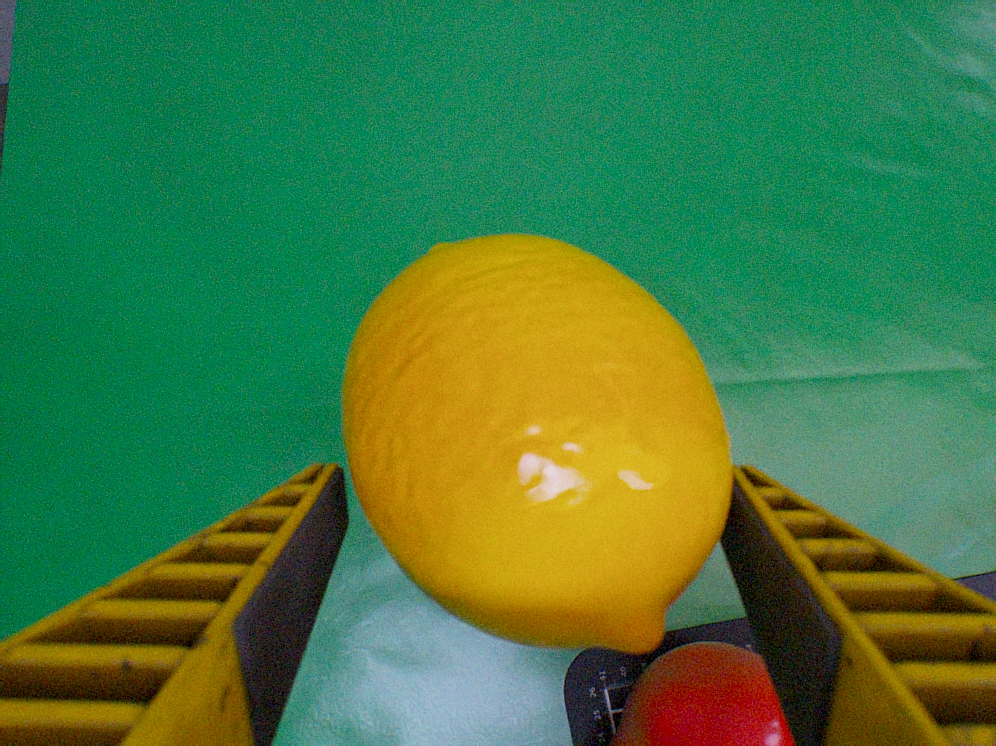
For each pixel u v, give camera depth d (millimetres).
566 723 333
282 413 371
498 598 91
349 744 337
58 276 394
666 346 98
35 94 418
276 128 403
